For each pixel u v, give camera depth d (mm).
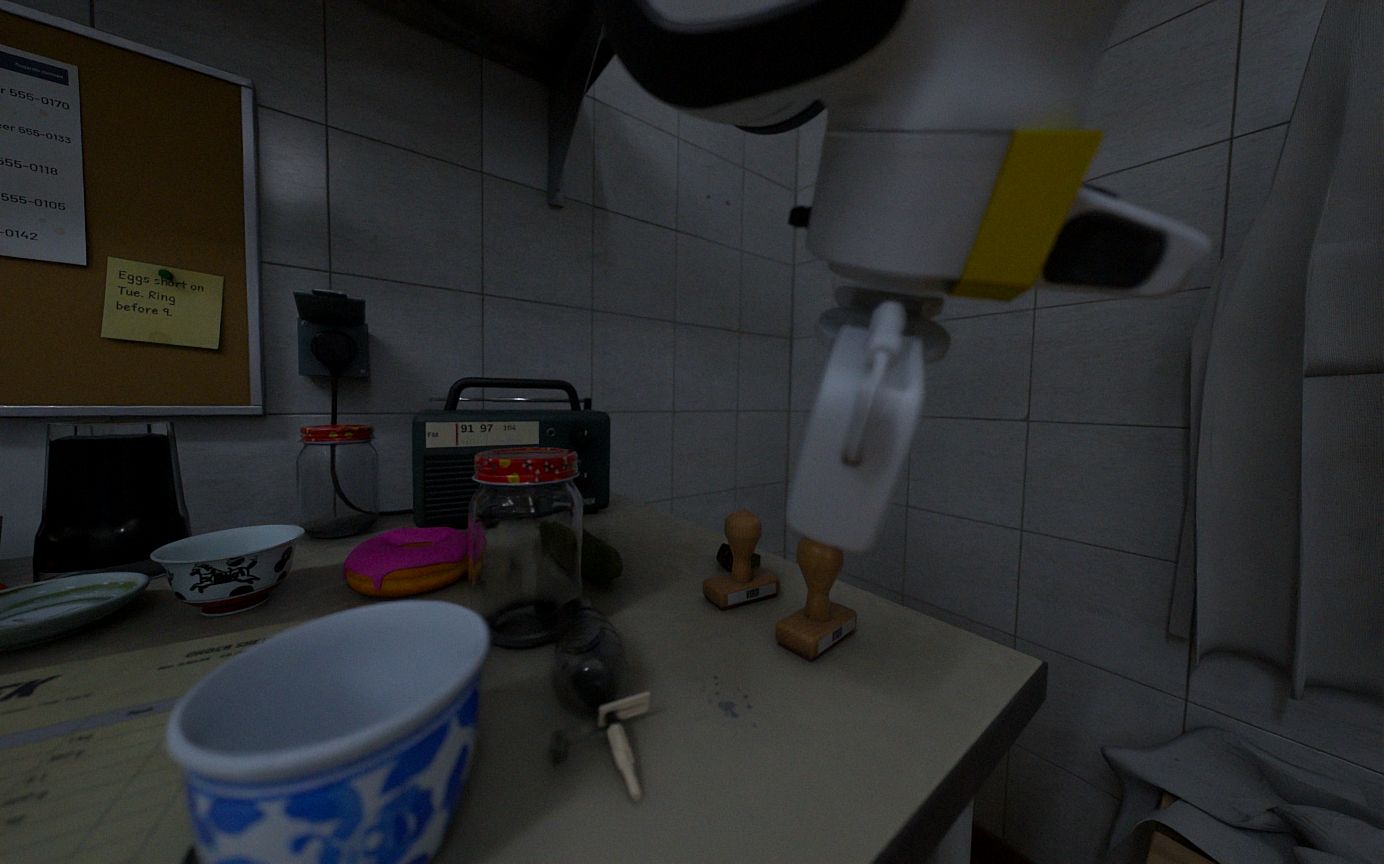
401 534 402
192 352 511
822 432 154
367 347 586
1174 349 624
